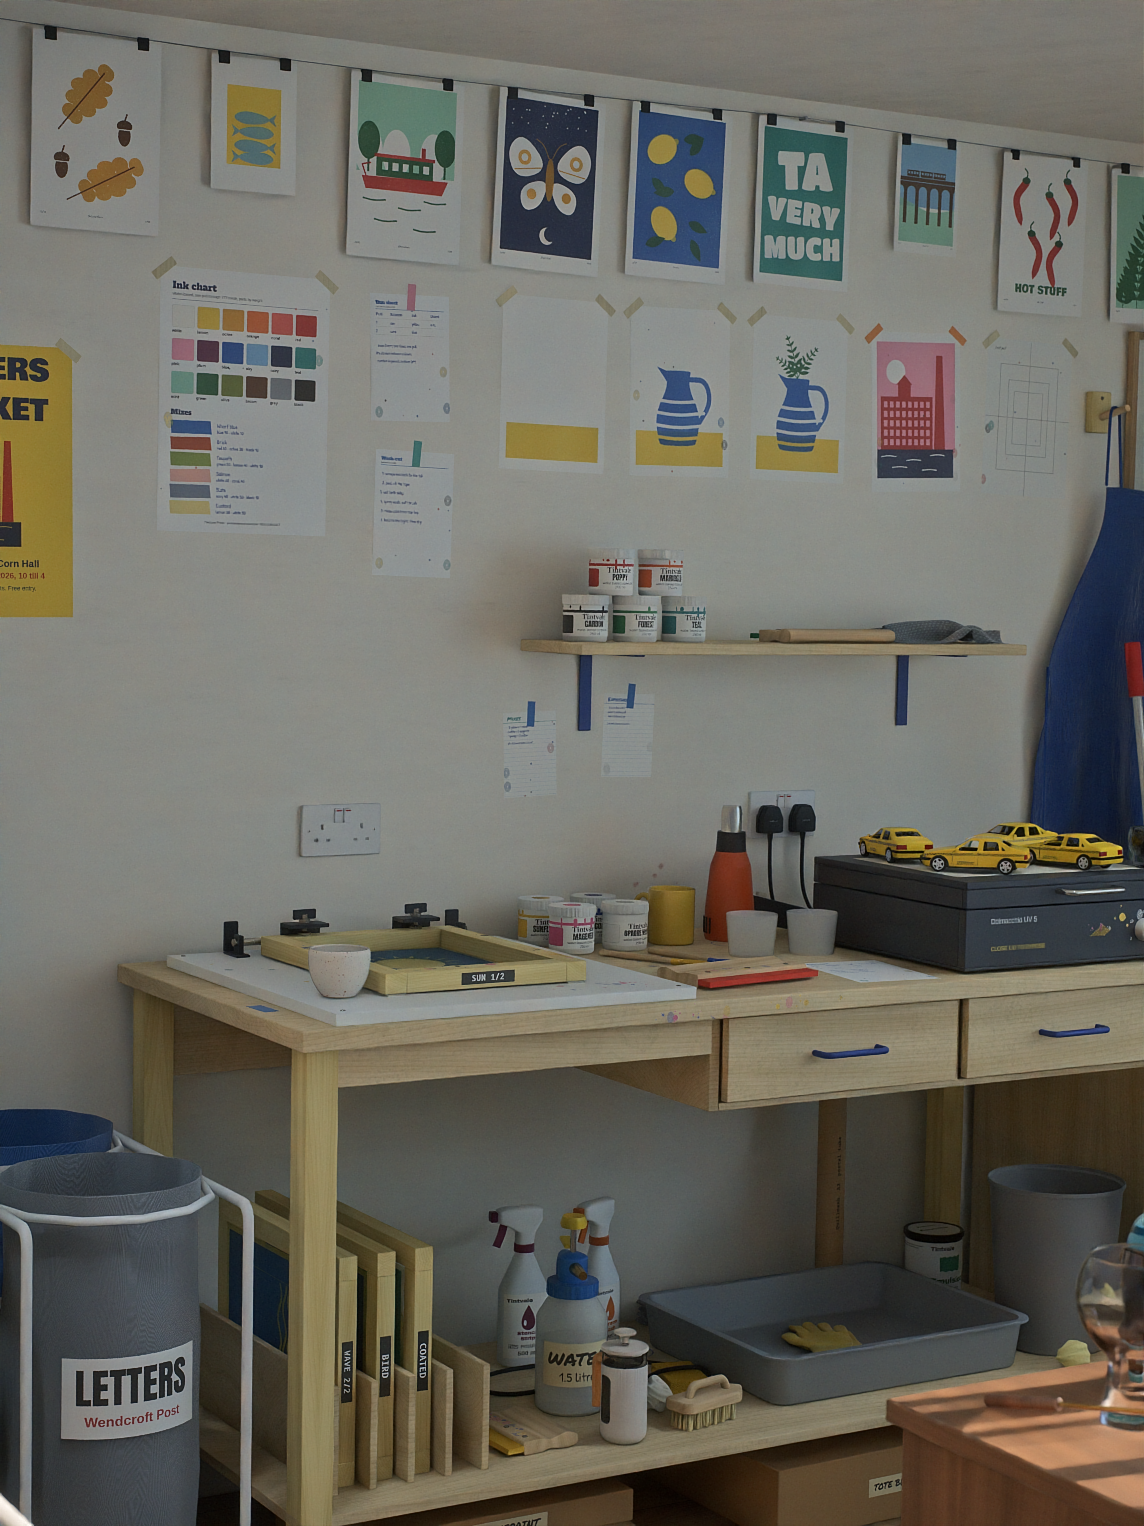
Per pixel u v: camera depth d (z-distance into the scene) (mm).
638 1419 4104
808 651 4685
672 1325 4558
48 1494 3615
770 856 4900
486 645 4594
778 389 4866
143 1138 4239
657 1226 4861
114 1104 4304
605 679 4722
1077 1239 4591
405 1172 4586
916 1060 4247
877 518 5002
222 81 4259
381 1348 3914
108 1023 4289
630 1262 4836
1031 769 5236
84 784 4240
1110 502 5202
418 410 4495
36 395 4155
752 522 4858
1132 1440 2361
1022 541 5184
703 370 4780
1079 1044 4421
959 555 5107
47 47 4108
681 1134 4873
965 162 5048
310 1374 3746
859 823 5031
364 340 4435
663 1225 4867
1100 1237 4609
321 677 4439
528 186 4557
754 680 4885
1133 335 5262
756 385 4841
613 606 4596
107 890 4272
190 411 4287
